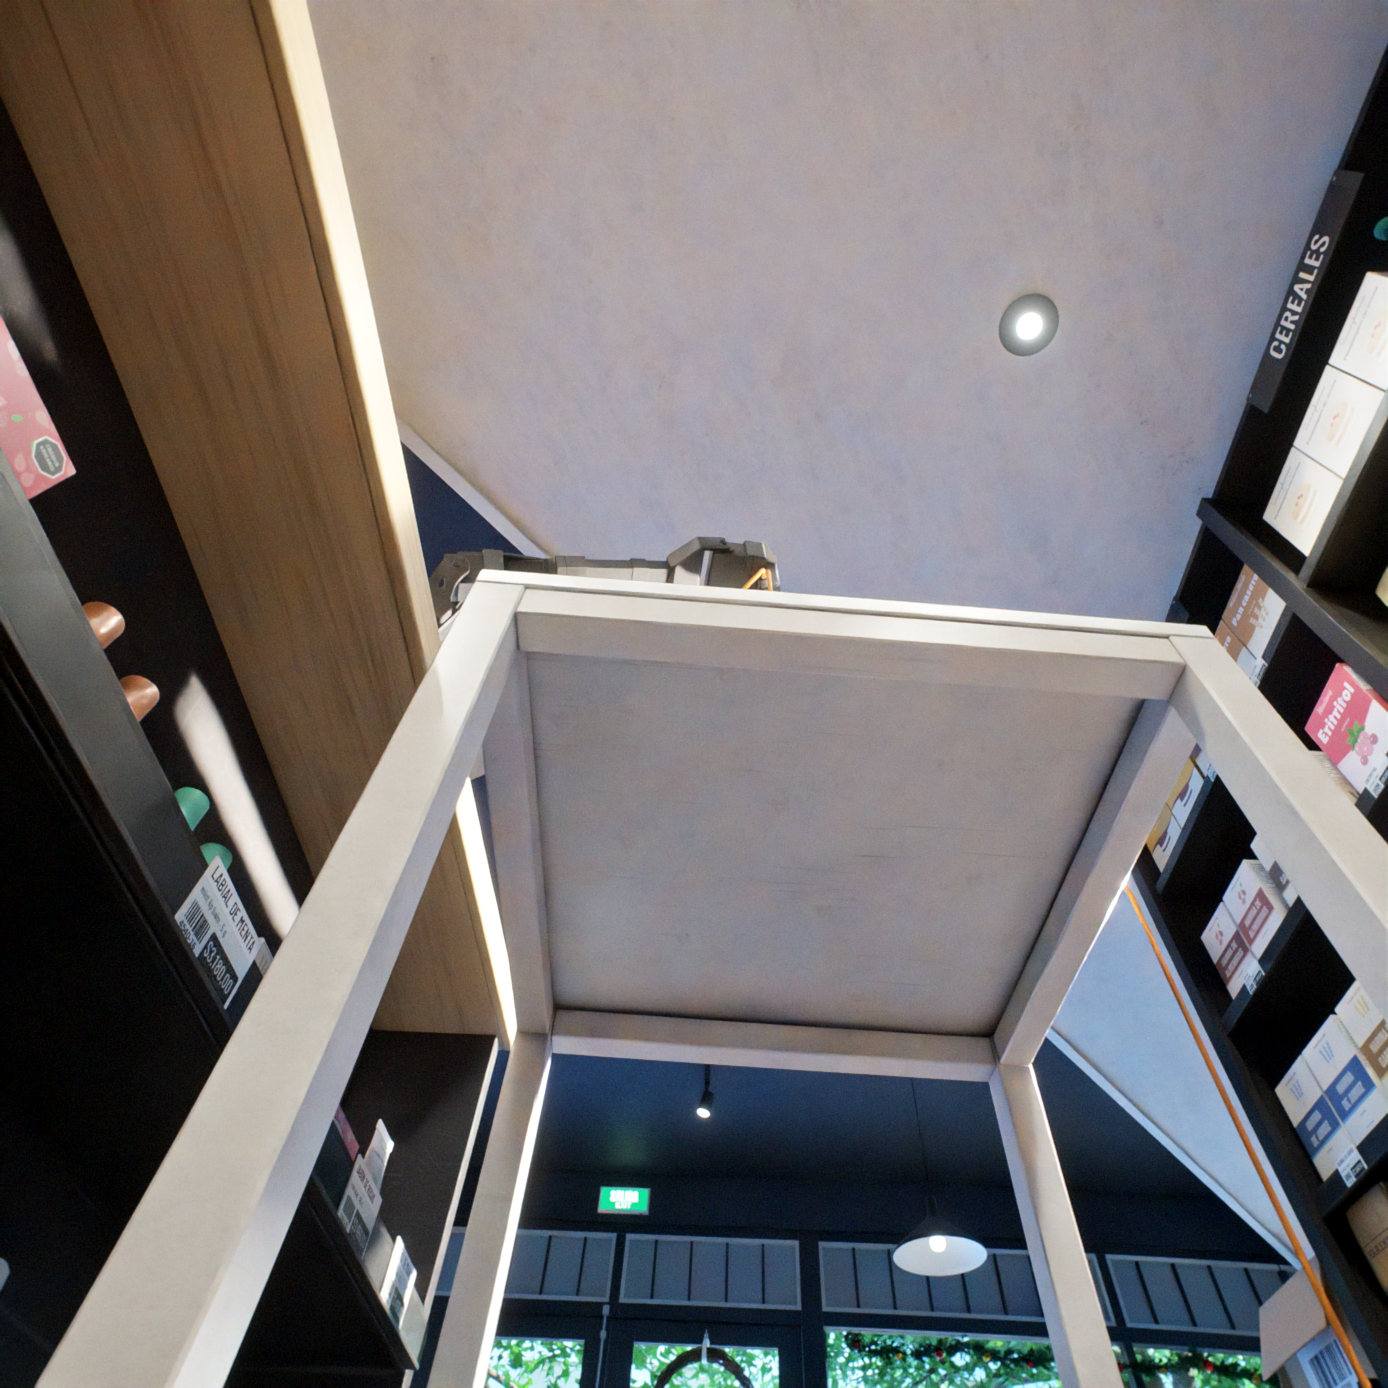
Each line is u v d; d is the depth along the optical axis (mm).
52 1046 403
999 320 1698
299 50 407
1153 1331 4700
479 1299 593
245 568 556
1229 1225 5107
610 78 1490
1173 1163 5017
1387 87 1356
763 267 1658
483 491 1950
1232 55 1445
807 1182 5274
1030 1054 752
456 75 1496
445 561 896
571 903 699
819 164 1554
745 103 1504
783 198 1588
